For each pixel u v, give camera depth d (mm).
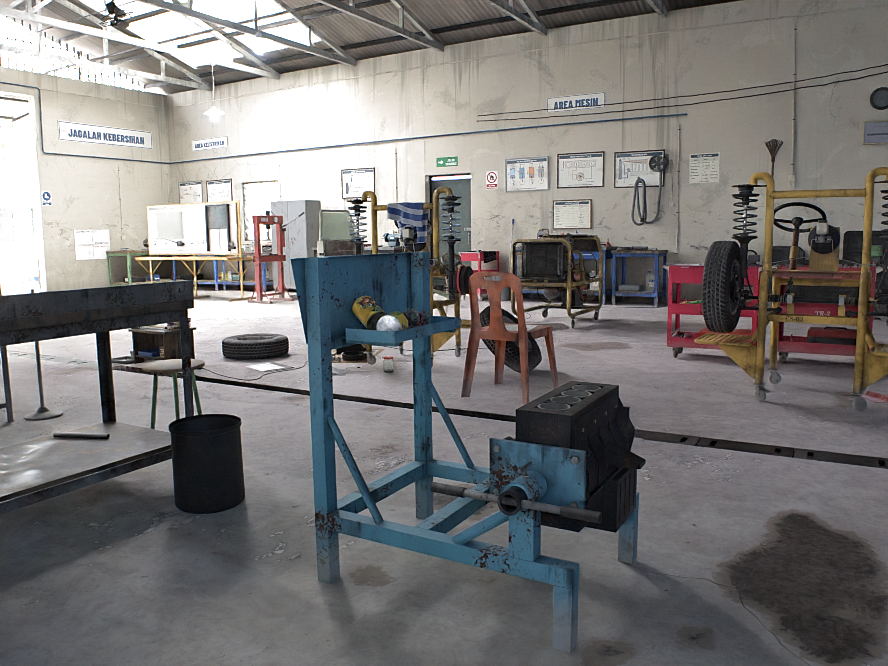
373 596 2096
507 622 1941
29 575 2220
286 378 5392
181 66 14307
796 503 2741
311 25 11895
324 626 1932
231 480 2778
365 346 5923
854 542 2374
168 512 2756
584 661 1750
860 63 9035
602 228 11060
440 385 5067
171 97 15537
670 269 5912
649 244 10724
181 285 2957
